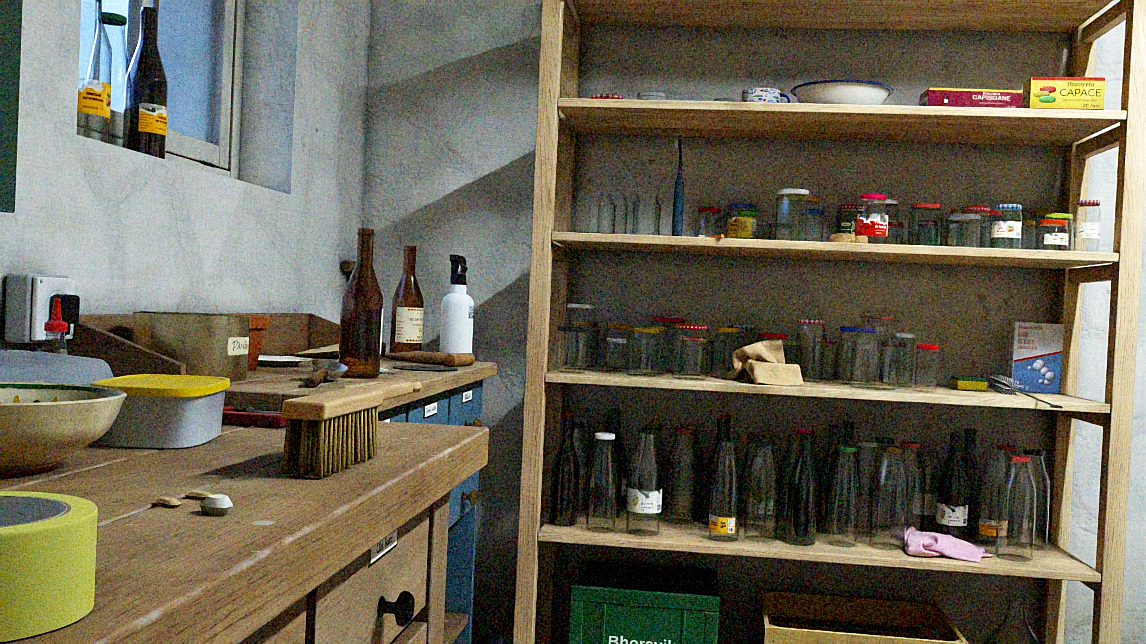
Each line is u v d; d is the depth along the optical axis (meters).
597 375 2.387
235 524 0.710
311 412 0.890
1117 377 2.221
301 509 0.769
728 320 2.700
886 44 2.644
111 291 1.640
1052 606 2.561
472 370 2.098
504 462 2.775
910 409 2.649
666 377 2.428
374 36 2.805
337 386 1.569
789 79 2.676
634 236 2.345
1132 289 2.215
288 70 2.314
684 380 2.355
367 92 2.806
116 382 1.059
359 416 0.986
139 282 1.718
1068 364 2.551
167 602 0.529
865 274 2.653
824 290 2.666
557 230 2.700
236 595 0.602
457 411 2.110
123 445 1.017
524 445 2.378
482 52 2.772
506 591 2.778
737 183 2.693
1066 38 2.591
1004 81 2.608
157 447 1.019
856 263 2.656
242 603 0.611
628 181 2.727
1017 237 2.310
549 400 2.707
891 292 2.646
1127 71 2.226
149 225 1.739
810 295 2.673
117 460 0.950
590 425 2.744
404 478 0.941
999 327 2.617
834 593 2.674
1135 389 2.578
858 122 2.389
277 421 1.212
